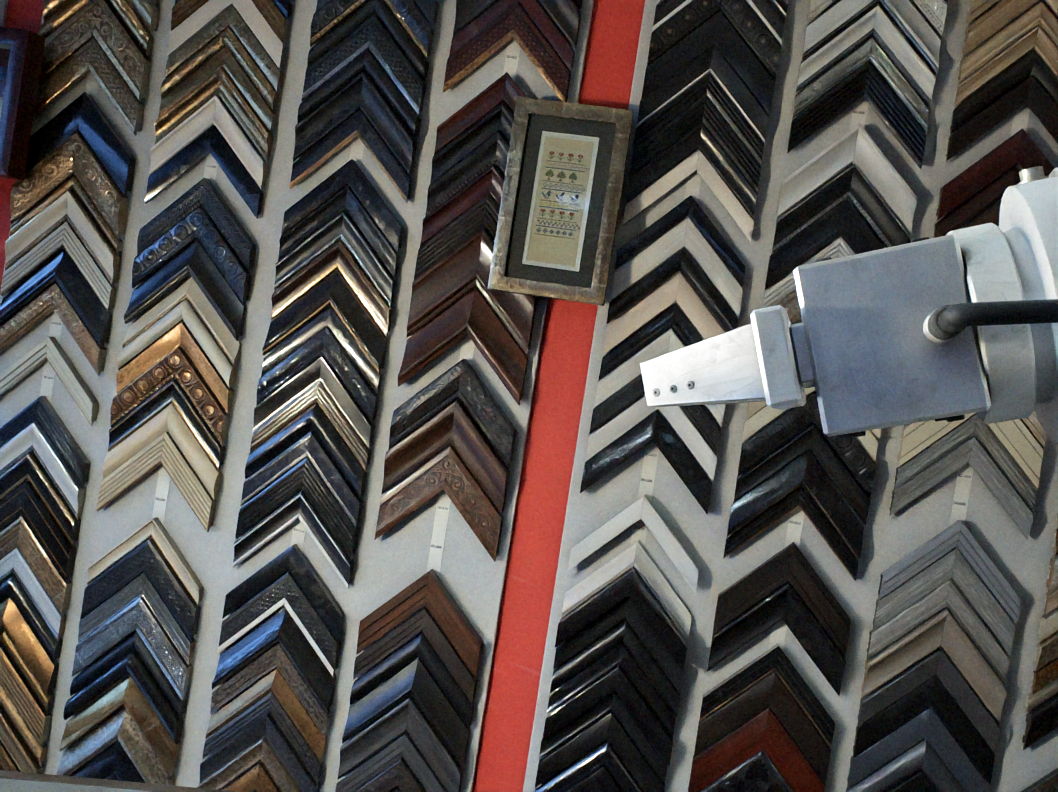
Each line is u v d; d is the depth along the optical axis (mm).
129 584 1966
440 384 1880
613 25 1888
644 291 1832
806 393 1802
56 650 1992
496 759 1898
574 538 1872
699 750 1814
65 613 2007
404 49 1911
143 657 1963
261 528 1934
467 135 1884
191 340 1954
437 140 1901
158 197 1995
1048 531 1759
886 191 1787
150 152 1998
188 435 1957
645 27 1868
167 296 1978
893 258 371
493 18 1889
